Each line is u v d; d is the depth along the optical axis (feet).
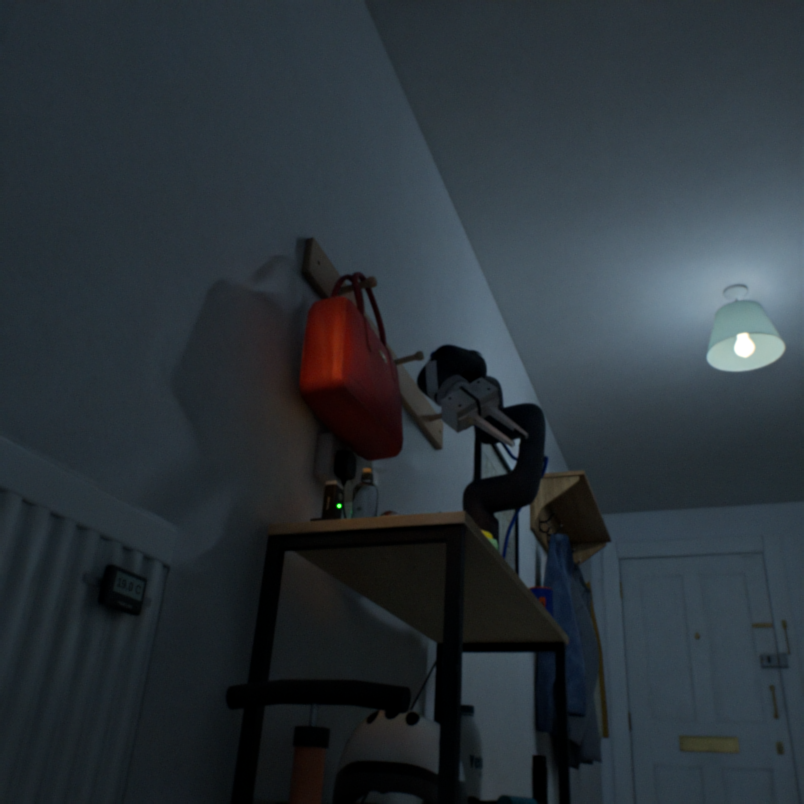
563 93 7.109
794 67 6.732
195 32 3.905
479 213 8.598
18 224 2.696
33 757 2.123
